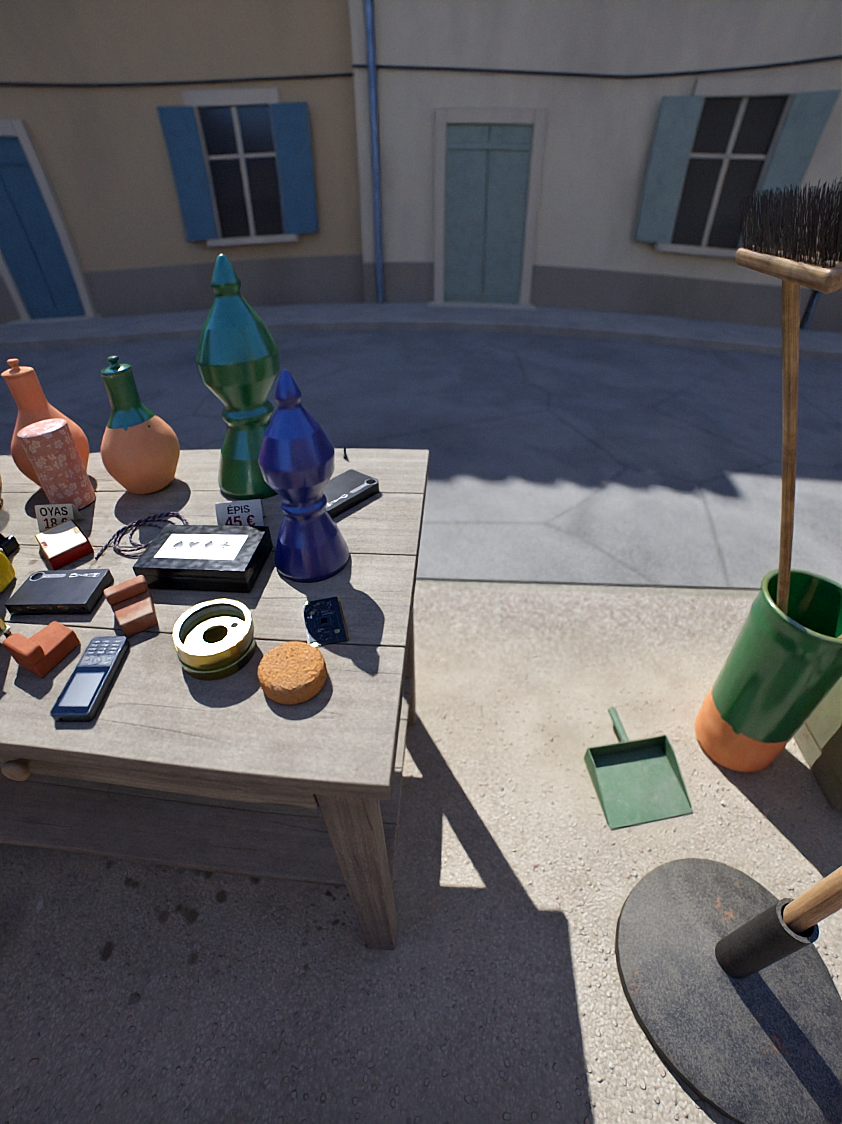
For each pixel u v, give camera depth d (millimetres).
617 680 1575
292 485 602
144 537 777
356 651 590
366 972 950
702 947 920
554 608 1844
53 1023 873
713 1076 788
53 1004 893
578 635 1735
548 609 1840
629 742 1338
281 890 1077
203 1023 874
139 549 743
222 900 1051
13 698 520
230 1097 798
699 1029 830
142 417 816
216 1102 794
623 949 947
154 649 586
